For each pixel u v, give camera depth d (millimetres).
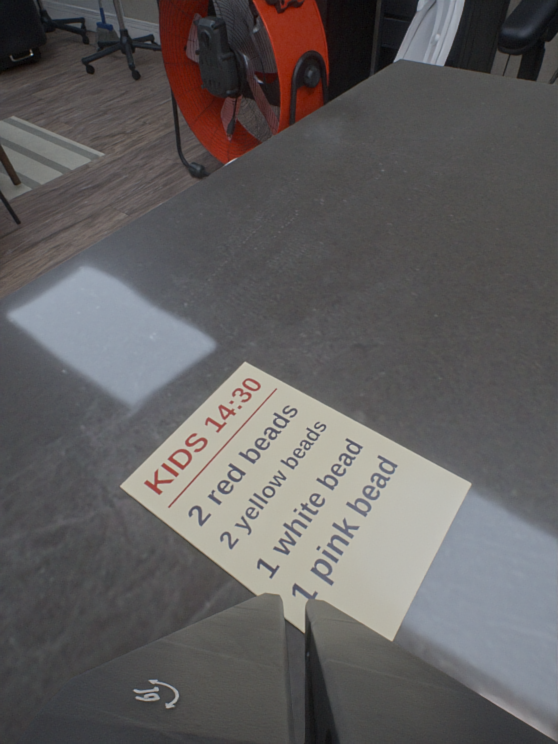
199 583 154
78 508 174
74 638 146
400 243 271
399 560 155
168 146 2307
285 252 270
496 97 396
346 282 250
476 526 162
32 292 257
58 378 216
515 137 348
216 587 153
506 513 165
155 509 170
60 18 3796
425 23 1076
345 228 283
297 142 361
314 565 155
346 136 364
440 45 934
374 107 396
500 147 339
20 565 161
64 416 201
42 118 2598
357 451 182
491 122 366
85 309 246
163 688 55
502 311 230
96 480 181
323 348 220
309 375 210
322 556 157
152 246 280
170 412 200
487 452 181
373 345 220
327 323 231
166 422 197
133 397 206
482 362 210
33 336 235
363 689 62
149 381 212
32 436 195
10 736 131
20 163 2245
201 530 164
